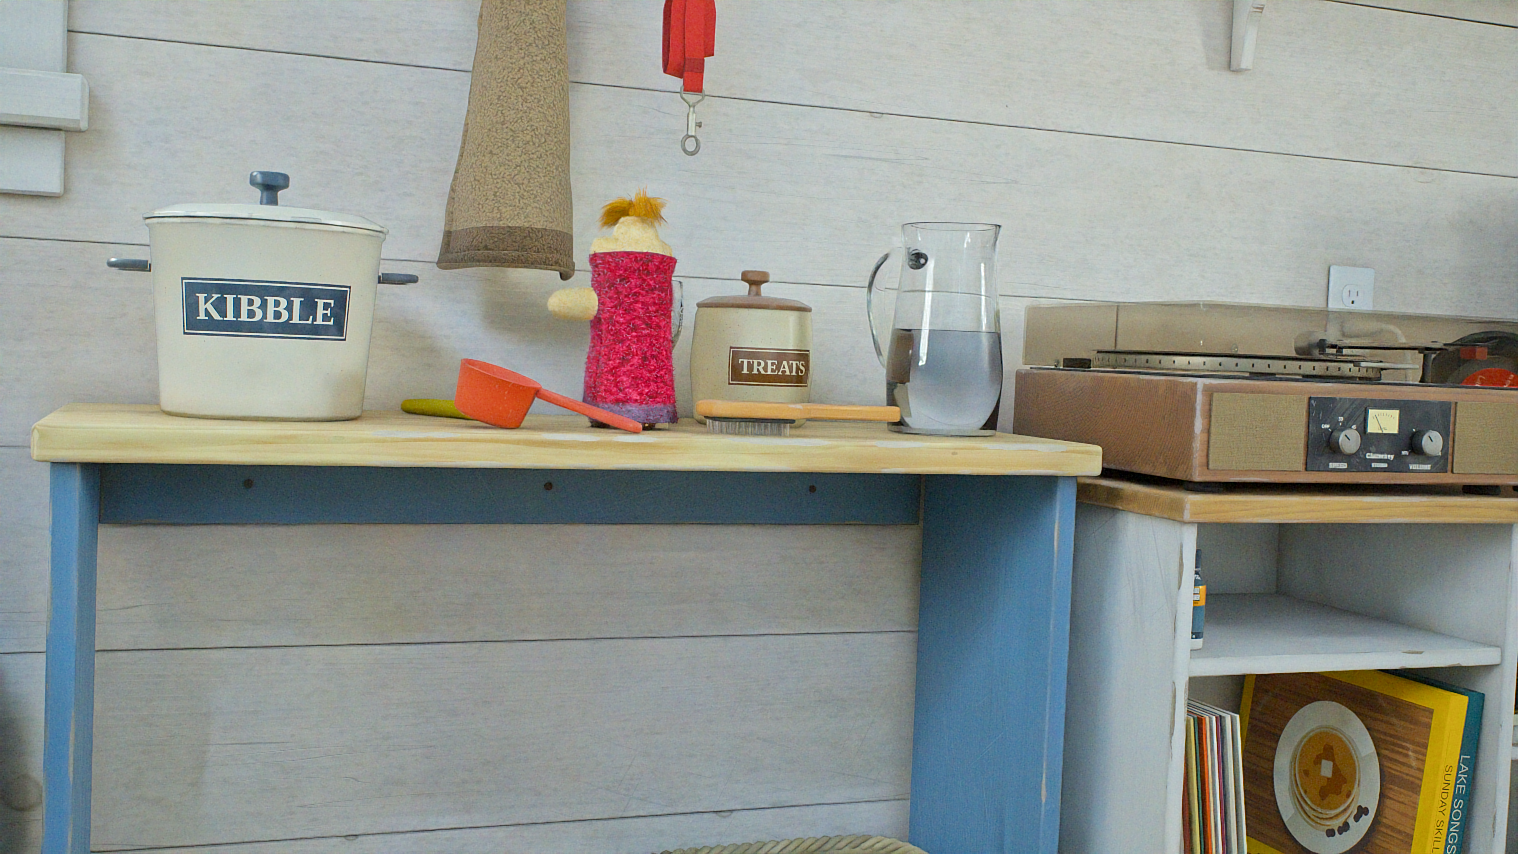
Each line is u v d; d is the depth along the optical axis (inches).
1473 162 81.39
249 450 48.20
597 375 55.58
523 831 65.83
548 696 65.84
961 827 65.90
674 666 67.70
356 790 63.30
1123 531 61.22
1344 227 78.80
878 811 71.53
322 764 62.78
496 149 58.89
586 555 66.11
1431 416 60.59
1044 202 72.80
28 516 58.60
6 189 57.13
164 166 59.60
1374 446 59.72
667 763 67.84
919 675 69.99
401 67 62.43
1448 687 64.66
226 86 60.21
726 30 67.00
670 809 68.00
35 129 57.33
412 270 63.02
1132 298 74.73
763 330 60.51
